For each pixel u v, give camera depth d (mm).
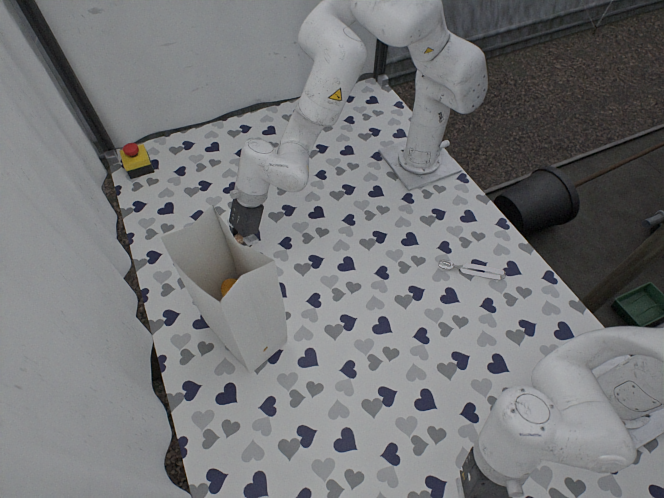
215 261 838
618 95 2752
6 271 473
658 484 799
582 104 2701
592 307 1596
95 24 1042
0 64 714
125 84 1181
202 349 938
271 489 789
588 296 1592
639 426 834
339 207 1168
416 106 1088
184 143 1306
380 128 1350
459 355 934
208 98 1310
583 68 2916
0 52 732
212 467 809
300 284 1032
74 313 622
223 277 900
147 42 1114
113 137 1261
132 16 1054
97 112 1187
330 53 747
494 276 1044
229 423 853
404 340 953
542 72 2890
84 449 505
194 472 804
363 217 1149
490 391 891
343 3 787
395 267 1060
